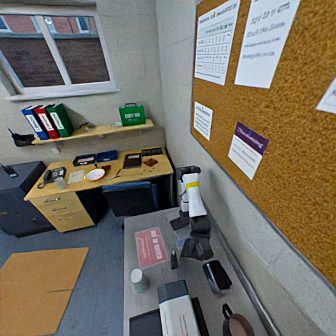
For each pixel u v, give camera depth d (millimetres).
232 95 519
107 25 1332
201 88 733
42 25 1349
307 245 360
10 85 1508
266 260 522
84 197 1770
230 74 510
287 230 403
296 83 319
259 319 601
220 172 726
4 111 1545
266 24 364
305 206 346
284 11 324
